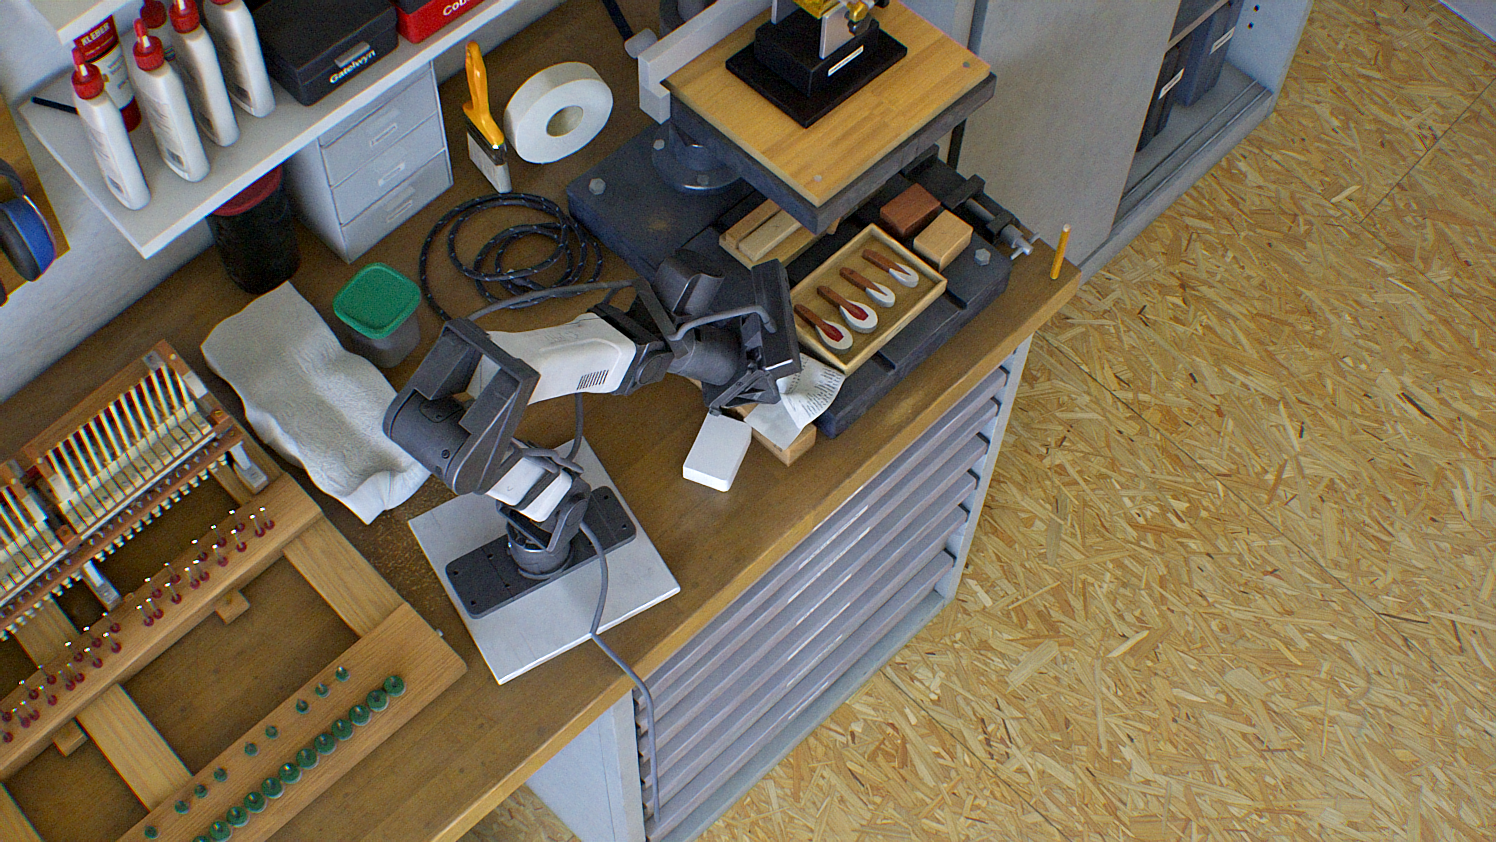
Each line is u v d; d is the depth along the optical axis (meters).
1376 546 2.906
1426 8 3.602
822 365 1.915
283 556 1.852
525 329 2.011
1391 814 2.651
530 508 1.687
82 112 1.492
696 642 2.007
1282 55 3.242
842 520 2.095
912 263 1.992
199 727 1.746
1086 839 2.630
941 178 2.122
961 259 2.011
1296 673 2.781
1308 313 3.157
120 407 1.819
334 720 1.731
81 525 1.698
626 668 1.789
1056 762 2.696
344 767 1.713
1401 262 3.228
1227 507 2.940
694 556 1.867
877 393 1.947
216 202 1.612
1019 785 2.676
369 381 1.908
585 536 1.852
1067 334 3.115
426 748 1.745
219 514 1.876
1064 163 2.671
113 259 1.949
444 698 1.775
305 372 1.921
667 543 1.874
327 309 2.020
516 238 2.072
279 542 1.827
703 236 2.018
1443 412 3.052
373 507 1.859
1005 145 2.433
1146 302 3.157
